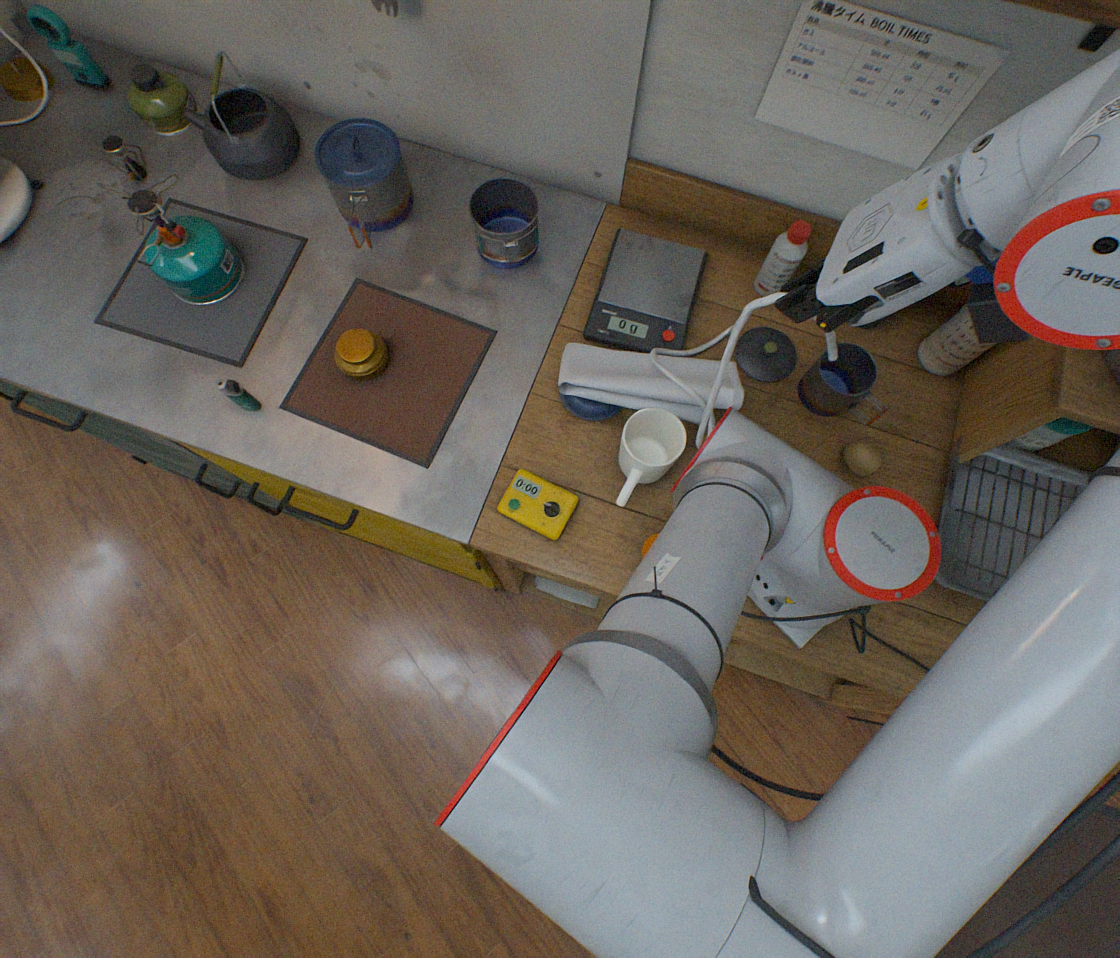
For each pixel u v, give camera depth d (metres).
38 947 1.395
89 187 0.954
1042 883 1.476
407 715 1.548
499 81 0.829
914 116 0.695
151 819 1.470
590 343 0.901
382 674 1.574
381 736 1.533
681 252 0.918
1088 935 1.449
